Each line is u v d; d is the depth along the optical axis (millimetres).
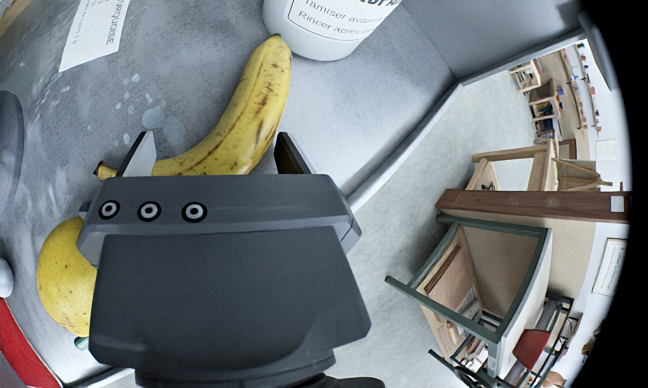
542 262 357
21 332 111
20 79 124
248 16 164
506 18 86
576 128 1006
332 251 67
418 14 182
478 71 160
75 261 90
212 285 53
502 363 338
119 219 59
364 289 1144
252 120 126
